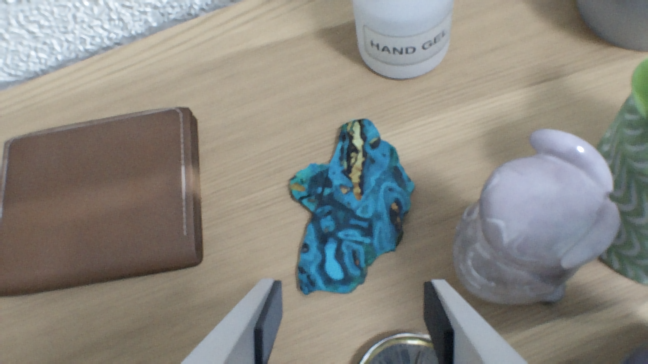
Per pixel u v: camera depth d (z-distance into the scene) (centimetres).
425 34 29.4
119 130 32.4
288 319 28.6
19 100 36.6
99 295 30.6
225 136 33.3
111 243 29.7
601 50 32.0
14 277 29.8
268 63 34.9
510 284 22.7
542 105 31.2
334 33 35.1
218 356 9.1
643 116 20.6
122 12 36.9
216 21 36.8
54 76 37.0
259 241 30.5
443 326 11.5
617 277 27.1
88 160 31.9
